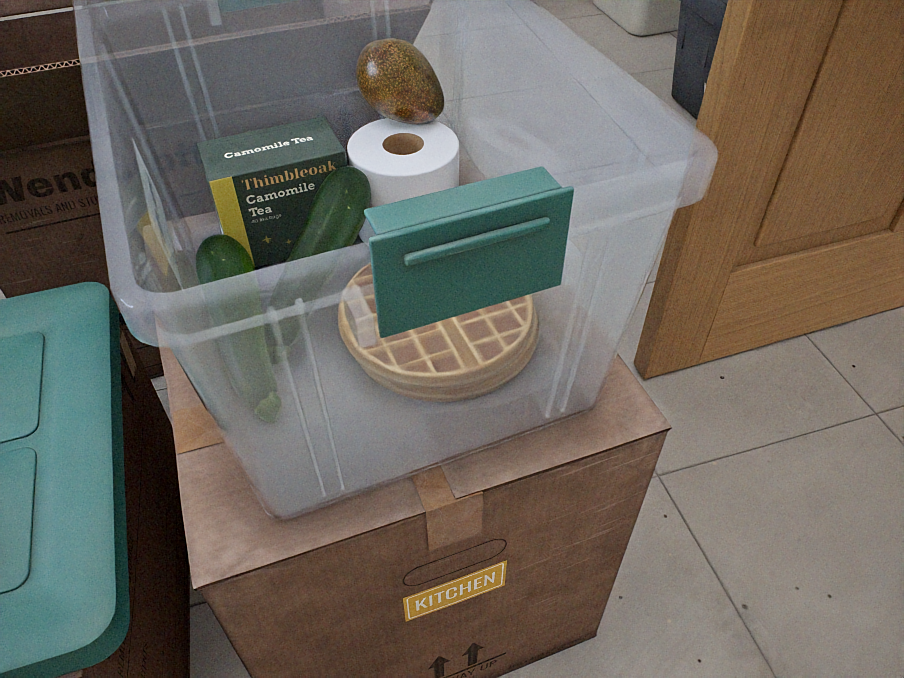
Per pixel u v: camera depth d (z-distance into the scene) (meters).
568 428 0.605
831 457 1.124
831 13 0.834
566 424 0.608
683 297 1.101
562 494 0.614
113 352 0.801
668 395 1.211
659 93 1.939
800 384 1.228
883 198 1.104
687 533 1.034
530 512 0.614
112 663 0.656
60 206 0.971
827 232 1.128
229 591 0.526
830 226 1.108
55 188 0.952
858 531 1.035
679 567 0.998
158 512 0.883
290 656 0.635
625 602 0.963
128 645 0.702
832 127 0.957
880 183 1.076
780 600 0.965
